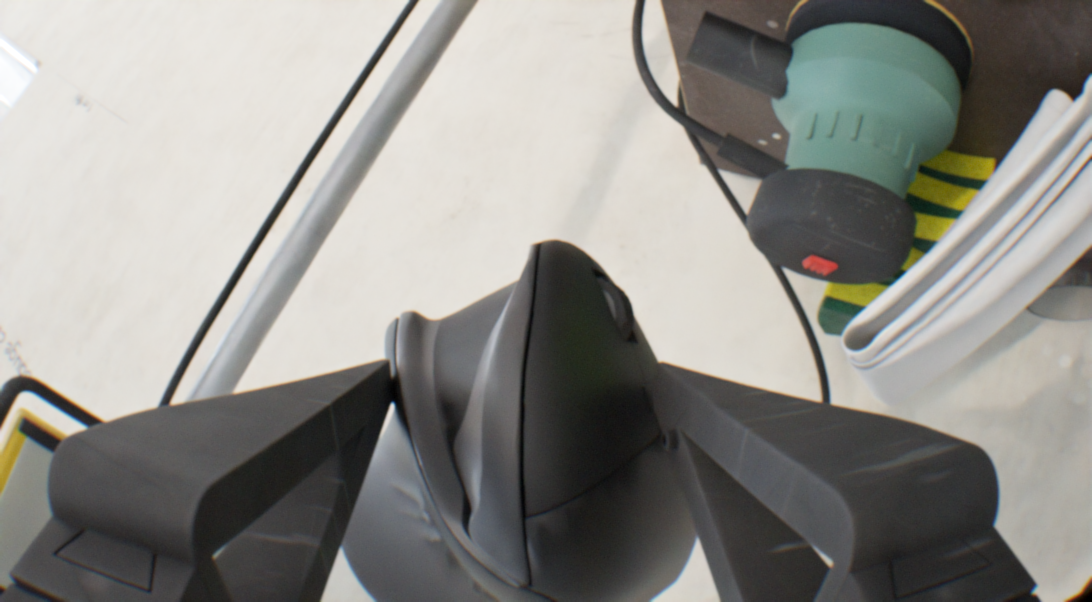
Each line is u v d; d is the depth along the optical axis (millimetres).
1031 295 338
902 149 346
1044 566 294
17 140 991
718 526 86
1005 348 441
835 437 73
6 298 762
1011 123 404
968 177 440
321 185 450
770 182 357
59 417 615
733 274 573
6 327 726
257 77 909
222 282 706
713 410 94
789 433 77
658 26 779
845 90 363
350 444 103
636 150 686
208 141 857
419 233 689
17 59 1305
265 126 846
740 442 83
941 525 51
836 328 448
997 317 338
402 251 680
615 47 777
